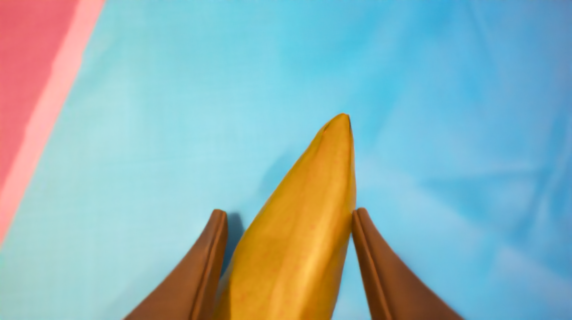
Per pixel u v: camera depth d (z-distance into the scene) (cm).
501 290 16.4
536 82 20.0
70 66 19.4
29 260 16.2
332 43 20.4
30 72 19.2
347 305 16.0
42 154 17.8
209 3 21.0
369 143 18.5
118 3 20.8
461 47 20.6
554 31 21.1
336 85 19.5
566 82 20.0
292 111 19.0
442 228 17.2
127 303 15.7
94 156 17.8
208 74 19.5
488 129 19.0
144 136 18.3
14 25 20.2
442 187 17.9
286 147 18.3
